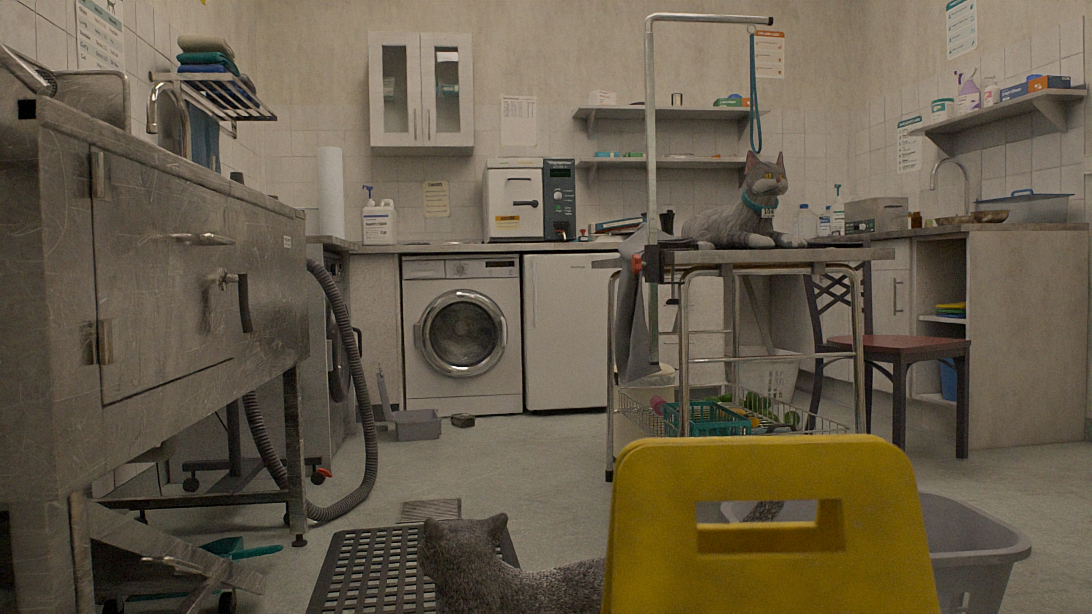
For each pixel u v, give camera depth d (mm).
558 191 3532
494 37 4014
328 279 2198
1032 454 2565
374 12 3914
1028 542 1126
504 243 3449
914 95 3704
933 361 2987
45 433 655
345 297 3170
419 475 2521
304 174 3895
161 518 2094
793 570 454
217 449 2470
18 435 651
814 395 2687
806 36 4279
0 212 640
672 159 3929
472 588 940
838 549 514
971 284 2618
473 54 4002
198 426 2457
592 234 4012
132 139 828
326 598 1538
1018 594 1468
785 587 451
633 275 1806
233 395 1213
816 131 4308
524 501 2205
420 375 3484
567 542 1855
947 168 3475
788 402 3690
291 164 3883
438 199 4003
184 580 1338
